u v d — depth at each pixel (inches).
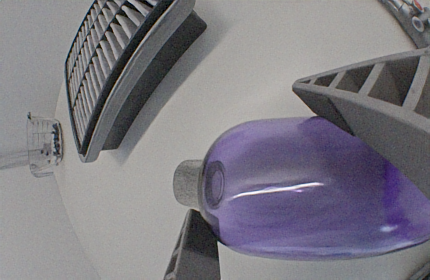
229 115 4.41
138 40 3.36
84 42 5.08
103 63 4.17
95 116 4.45
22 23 3.51
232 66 4.20
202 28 4.26
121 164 6.92
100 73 4.35
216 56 4.36
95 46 4.43
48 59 8.83
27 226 10.07
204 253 2.51
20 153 12.43
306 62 3.35
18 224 8.85
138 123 6.06
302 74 3.45
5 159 9.72
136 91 4.93
